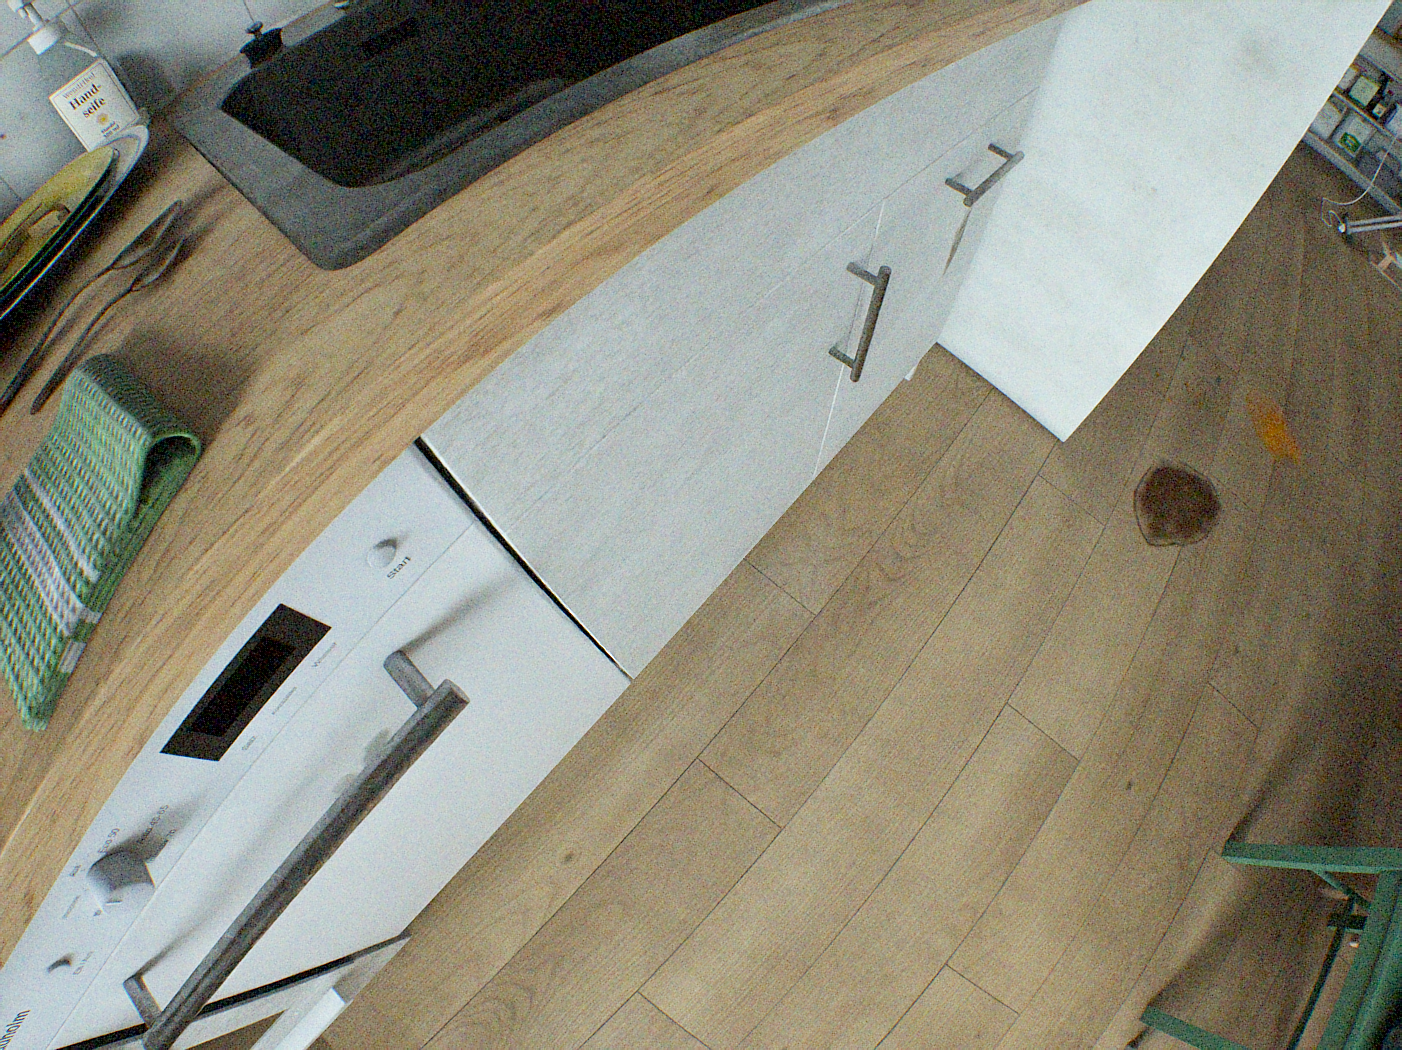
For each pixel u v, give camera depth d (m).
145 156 0.302
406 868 0.615
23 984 0.153
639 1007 0.826
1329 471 1.237
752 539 0.940
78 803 0.147
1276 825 0.895
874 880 0.912
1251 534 1.159
